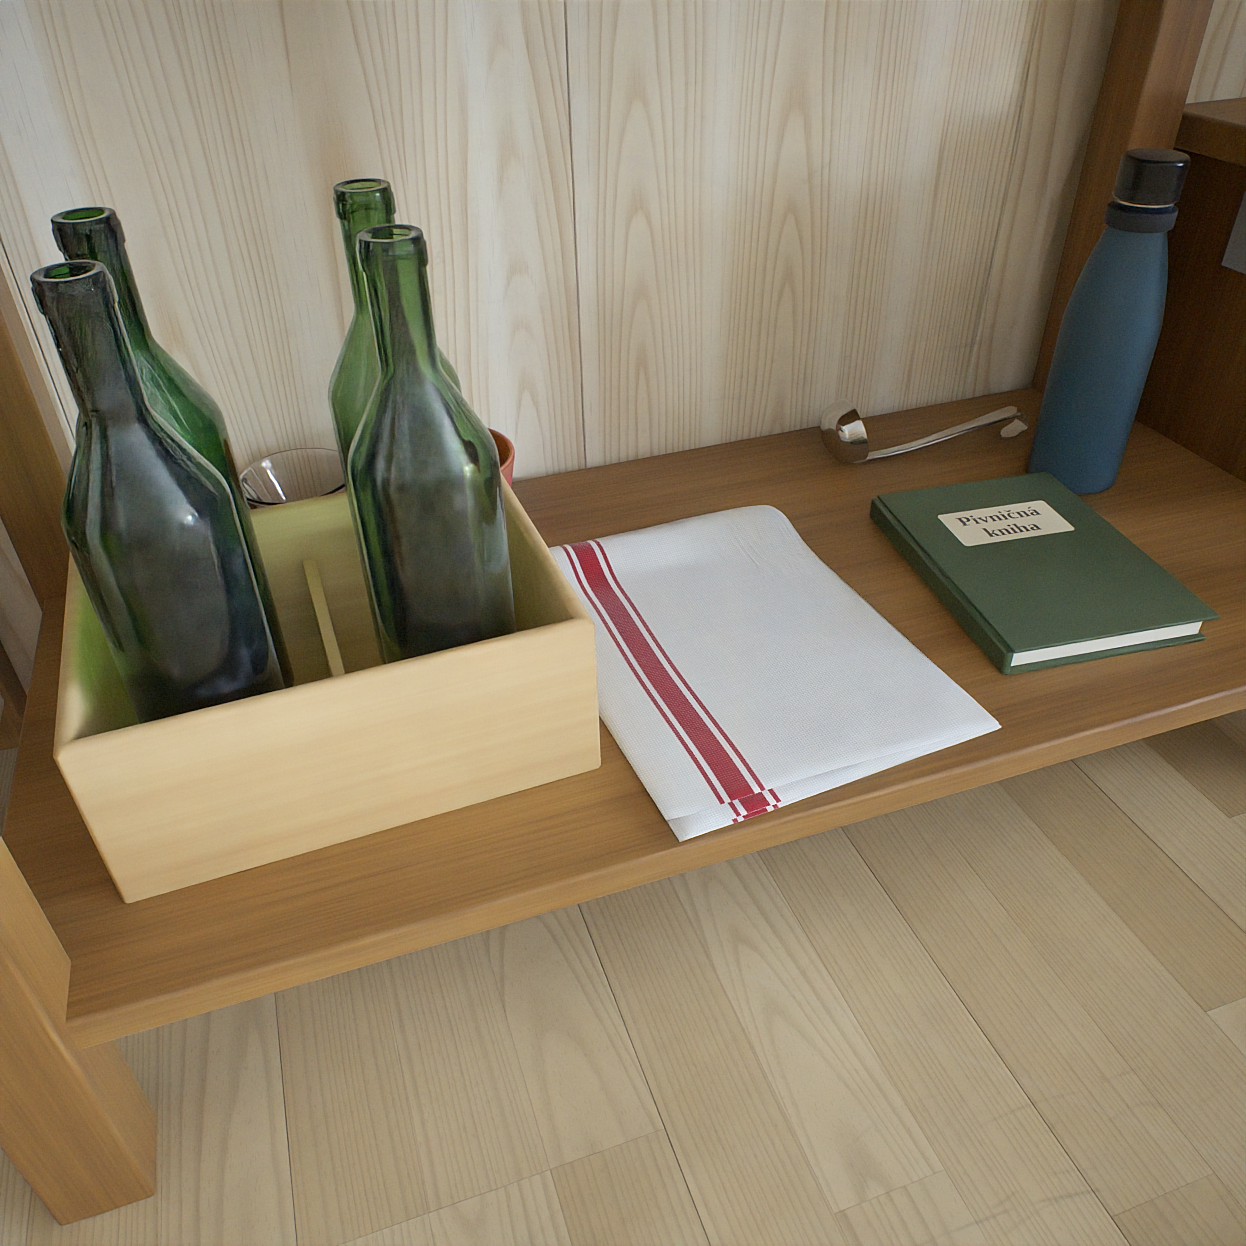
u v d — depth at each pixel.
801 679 0.674
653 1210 0.560
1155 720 0.651
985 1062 0.624
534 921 0.714
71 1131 0.517
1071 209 0.962
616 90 0.772
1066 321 0.806
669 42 0.765
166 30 0.662
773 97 0.813
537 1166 0.581
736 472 0.910
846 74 0.822
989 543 0.770
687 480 0.900
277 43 0.685
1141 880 0.731
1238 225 0.853
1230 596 0.744
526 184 0.789
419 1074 0.626
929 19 0.819
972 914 0.711
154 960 0.517
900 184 0.891
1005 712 0.650
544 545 0.617
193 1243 0.552
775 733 0.632
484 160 0.769
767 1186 0.569
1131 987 0.663
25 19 0.636
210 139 0.704
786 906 0.720
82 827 0.590
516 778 0.597
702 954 0.690
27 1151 0.515
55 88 0.660
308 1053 0.639
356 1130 0.599
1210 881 0.729
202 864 0.548
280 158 0.724
